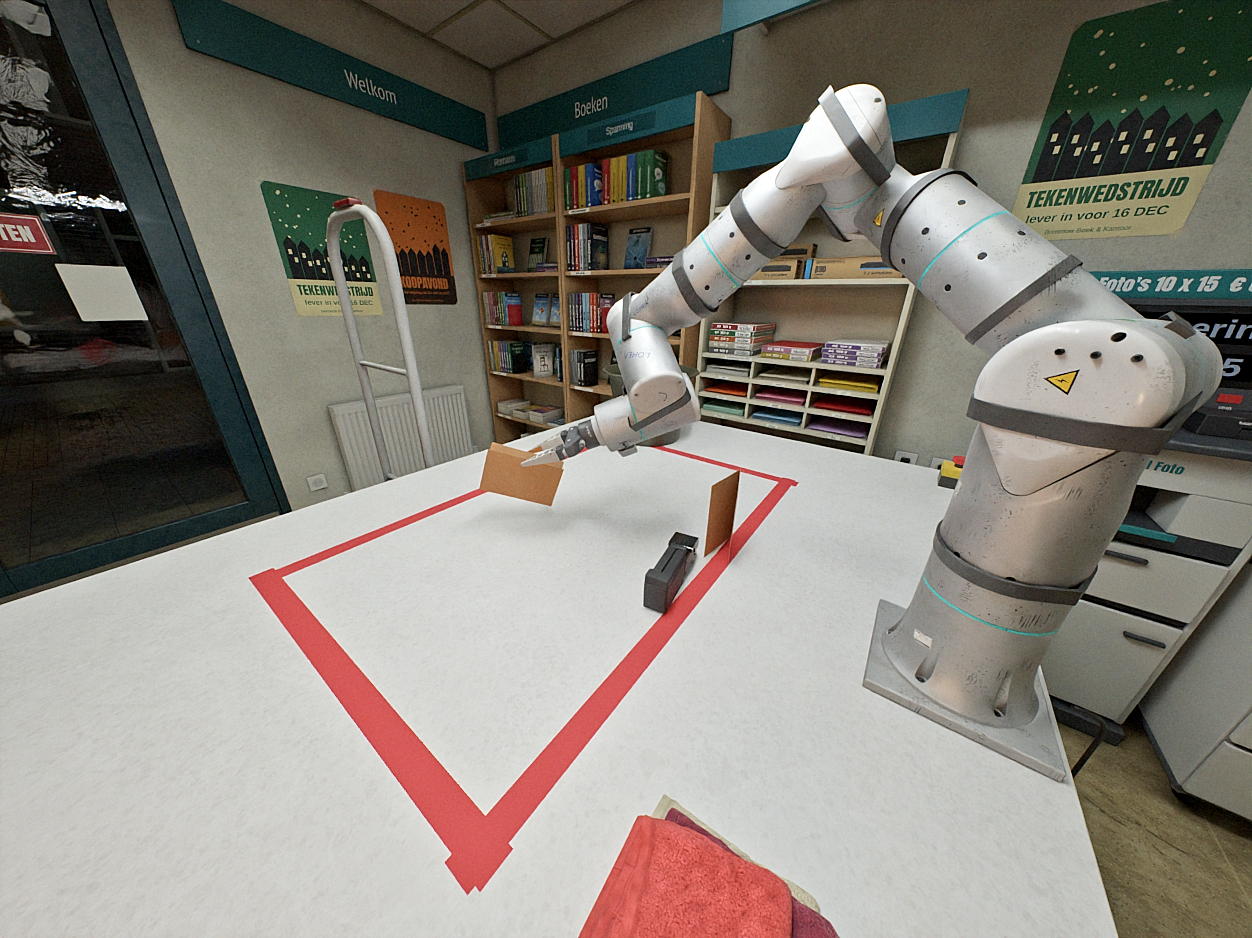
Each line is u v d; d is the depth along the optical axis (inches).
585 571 27.33
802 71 63.68
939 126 46.80
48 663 19.87
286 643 21.26
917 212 18.47
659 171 72.47
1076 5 47.10
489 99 99.86
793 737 17.13
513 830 13.96
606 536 31.41
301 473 86.59
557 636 22.03
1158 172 47.27
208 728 17.05
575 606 24.20
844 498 38.28
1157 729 46.88
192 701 18.16
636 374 24.97
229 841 13.55
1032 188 53.34
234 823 14.01
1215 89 43.56
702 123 64.30
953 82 54.62
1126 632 46.30
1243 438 39.79
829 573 27.59
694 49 70.91
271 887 12.52
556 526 32.66
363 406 89.86
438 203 95.97
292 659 20.34
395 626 22.49
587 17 79.00
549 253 104.92
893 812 14.66
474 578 26.44
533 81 92.72
